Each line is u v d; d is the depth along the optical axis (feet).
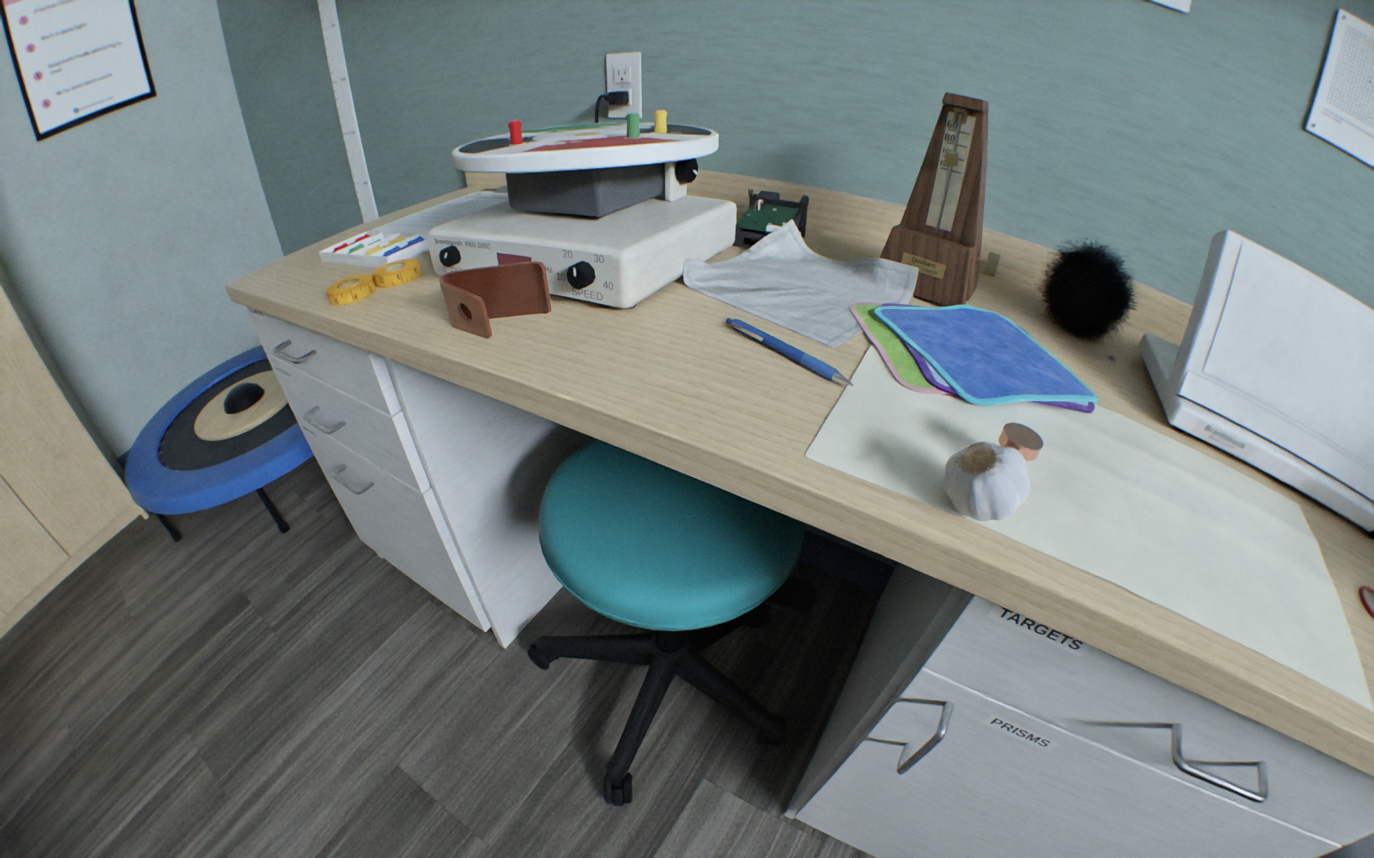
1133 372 1.474
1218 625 0.733
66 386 3.683
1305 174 0.977
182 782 2.570
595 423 1.264
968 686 1.216
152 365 4.773
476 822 2.656
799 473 1.059
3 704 2.631
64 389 3.419
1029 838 1.463
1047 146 1.621
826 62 1.891
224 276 5.182
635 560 1.950
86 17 2.263
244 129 4.502
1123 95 1.304
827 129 2.104
